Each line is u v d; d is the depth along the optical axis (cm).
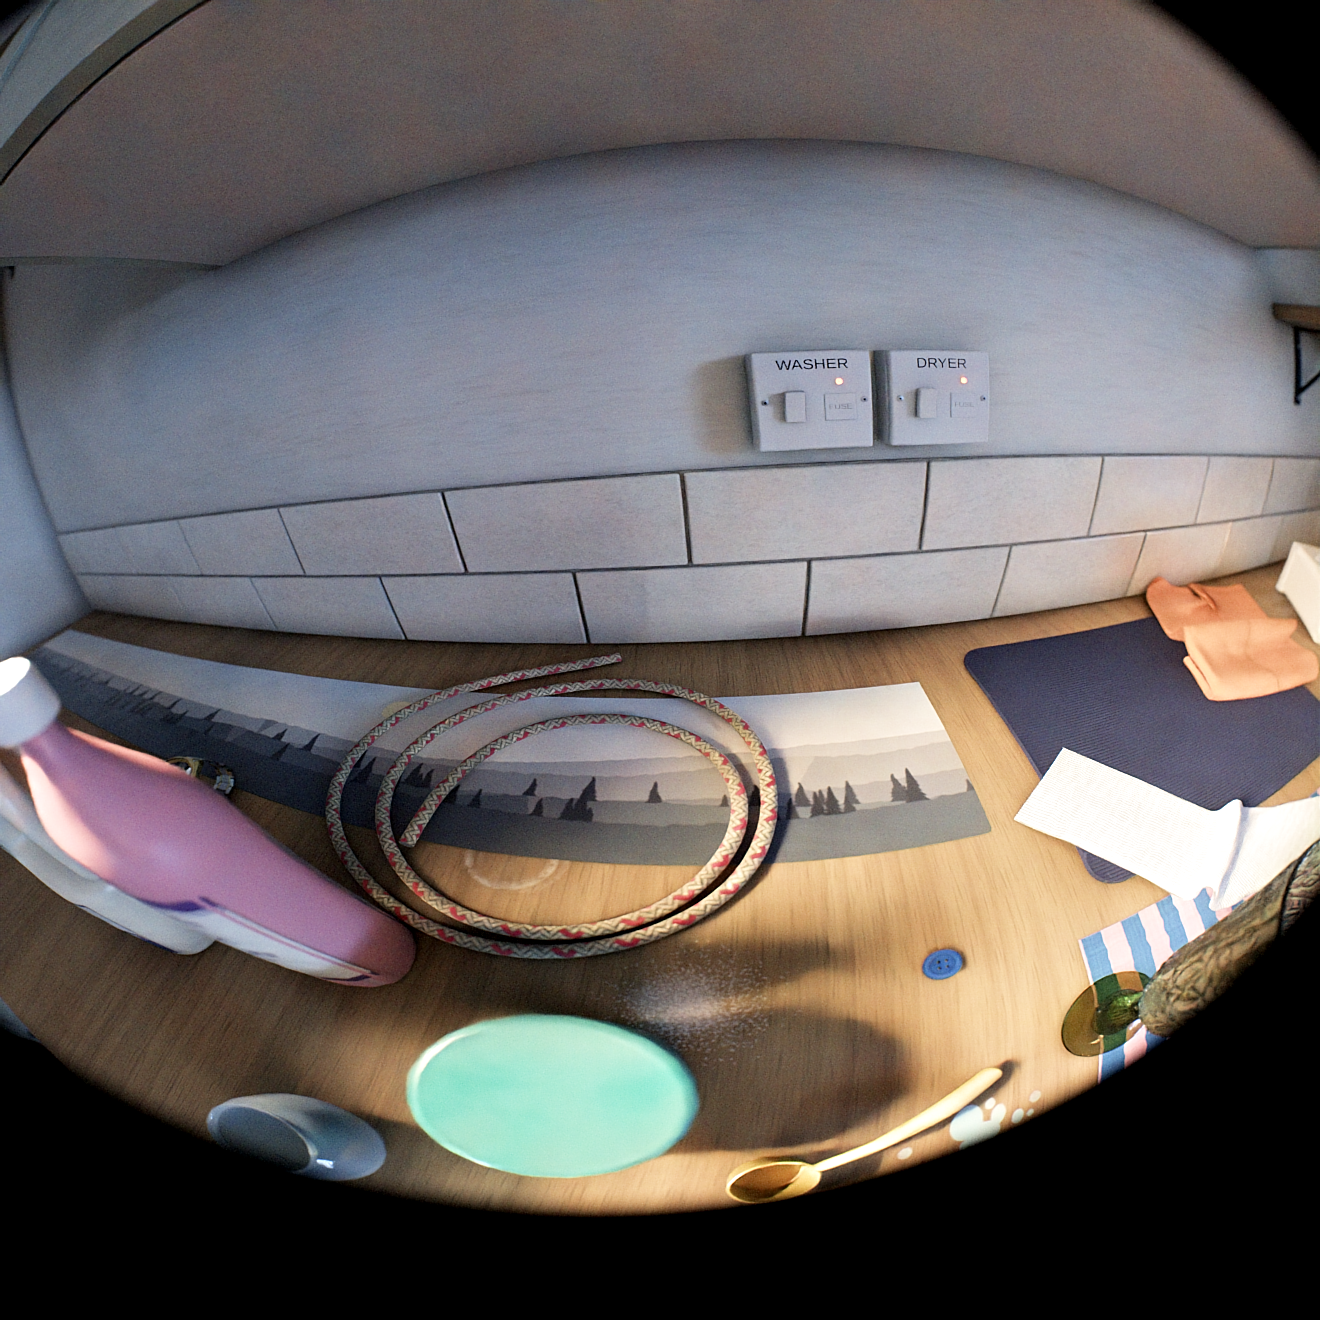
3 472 49.7
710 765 29.2
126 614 64.4
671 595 42.9
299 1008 9.9
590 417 38.0
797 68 14.6
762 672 38.9
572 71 15.9
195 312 38.3
